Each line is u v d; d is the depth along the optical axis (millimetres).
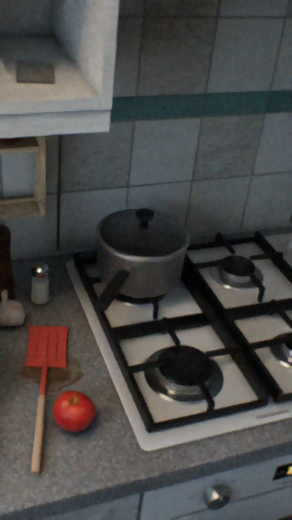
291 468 1047
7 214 1183
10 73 890
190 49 1185
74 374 1056
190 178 1359
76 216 1315
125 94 1193
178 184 1357
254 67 1254
